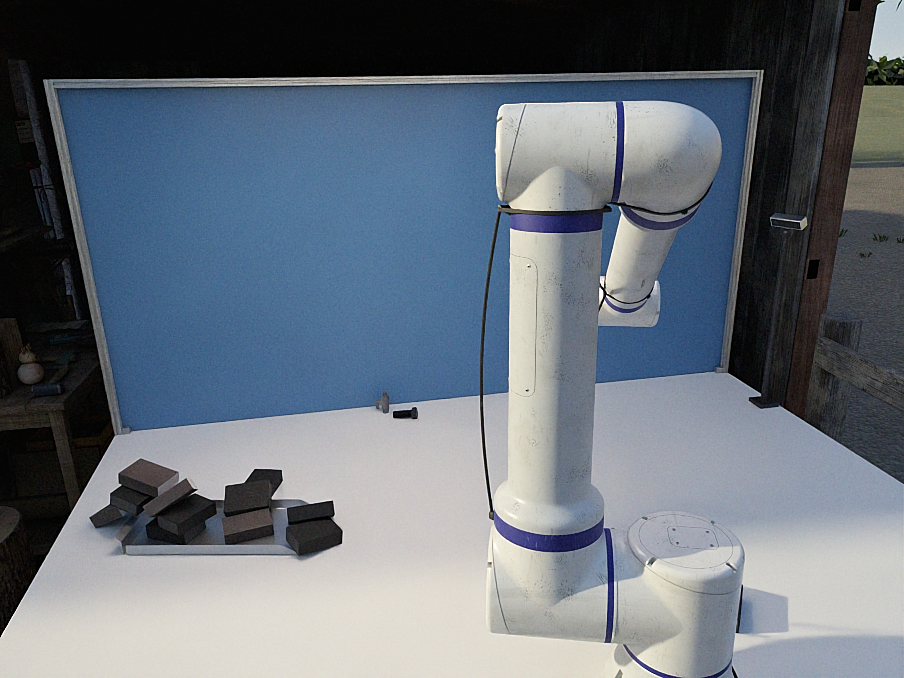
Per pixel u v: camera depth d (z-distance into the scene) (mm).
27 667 1161
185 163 1793
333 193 1891
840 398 2297
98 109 1716
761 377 2557
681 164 803
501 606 966
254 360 1993
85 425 3351
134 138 1752
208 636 1217
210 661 1163
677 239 2143
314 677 1125
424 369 2108
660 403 2090
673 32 3031
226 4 5171
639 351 2241
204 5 5150
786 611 1248
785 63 2292
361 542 1463
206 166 1806
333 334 2016
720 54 2669
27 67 4291
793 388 2430
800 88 2234
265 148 1821
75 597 1321
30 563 2420
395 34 5417
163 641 1208
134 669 1151
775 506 1562
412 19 4690
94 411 3438
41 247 3381
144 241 1832
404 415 2015
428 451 1833
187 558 1425
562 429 908
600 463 1756
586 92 1945
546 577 944
